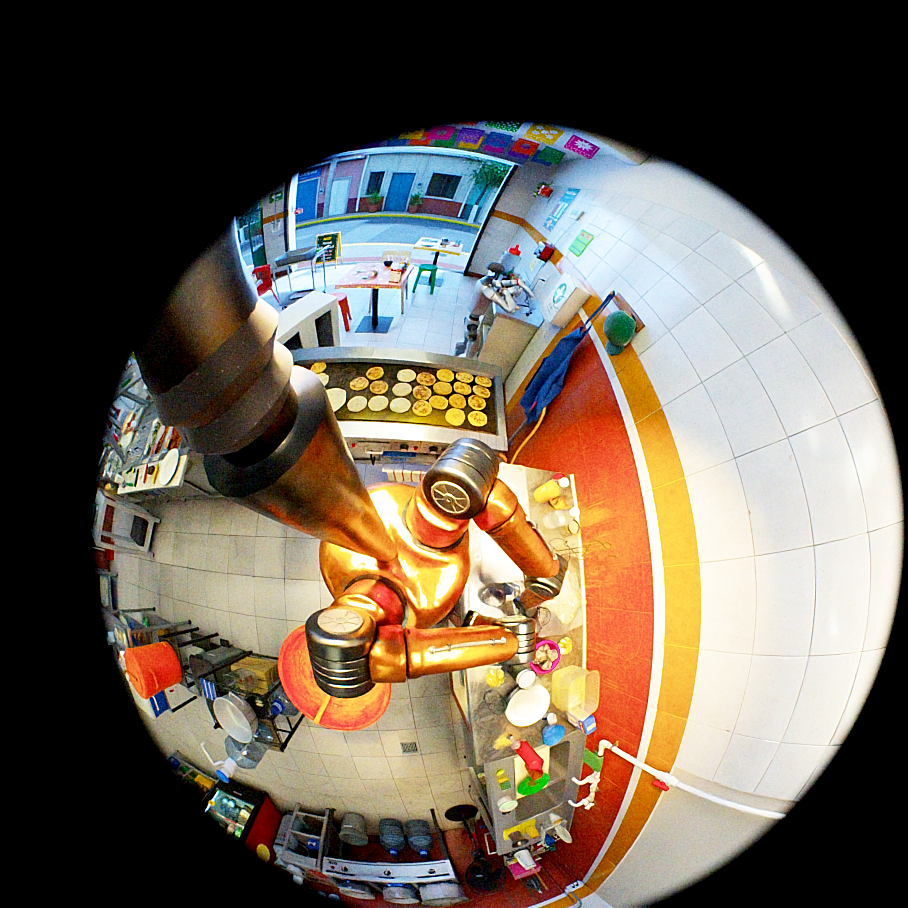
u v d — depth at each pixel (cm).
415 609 44.7
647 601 78.7
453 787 135.0
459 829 115.2
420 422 100.3
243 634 102.8
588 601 111.9
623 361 83.8
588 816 67.7
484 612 95.1
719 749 31.1
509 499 39.3
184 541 83.2
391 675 26.3
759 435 36.5
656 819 32.9
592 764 79.2
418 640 30.3
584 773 86.9
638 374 77.7
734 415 43.3
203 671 49.5
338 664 22.2
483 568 96.4
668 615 68.7
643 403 78.3
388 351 96.6
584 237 76.2
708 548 56.5
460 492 33.9
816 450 18.9
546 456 152.9
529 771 77.3
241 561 114.1
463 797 134.0
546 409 151.0
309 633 21.9
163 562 62.9
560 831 70.6
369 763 116.9
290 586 130.6
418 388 101.4
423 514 40.3
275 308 135.0
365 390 92.2
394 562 45.1
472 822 122.7
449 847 85.2
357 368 92.0
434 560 47.6
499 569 98.9
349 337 177.8
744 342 30.5
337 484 8.1
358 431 85.2
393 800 109.5
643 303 62.8
